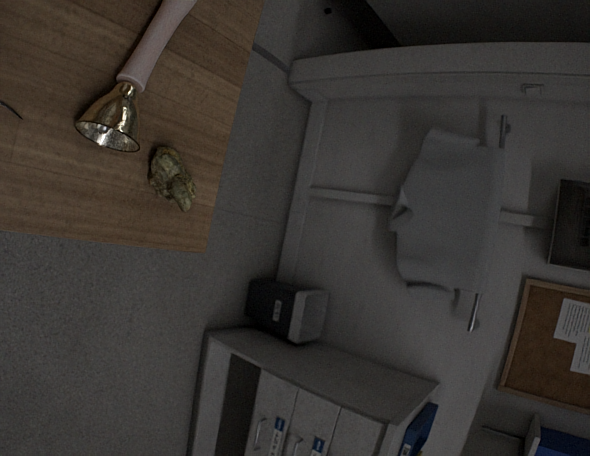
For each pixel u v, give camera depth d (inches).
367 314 60.94
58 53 7.86
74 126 8.70
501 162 46.25
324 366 52.93
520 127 48.53
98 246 42.83
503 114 50.30
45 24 7.38
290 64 66.03
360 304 61.99
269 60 61.35
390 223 55.32
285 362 51.70
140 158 10.57
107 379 45.67
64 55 8.01
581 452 32.35
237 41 12.67
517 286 46.78
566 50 37.24
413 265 51.27
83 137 8.98
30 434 36.45
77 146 8.89
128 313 47.62
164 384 54.09
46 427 38.29
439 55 48.67
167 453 55.88
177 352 55.57
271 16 59.66
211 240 58.18
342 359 57.75
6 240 33.27
